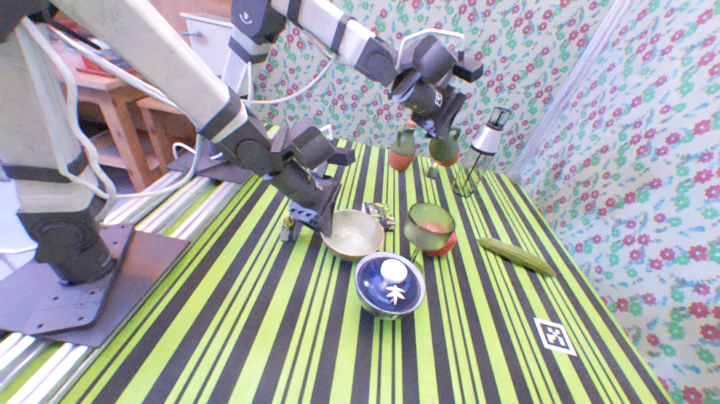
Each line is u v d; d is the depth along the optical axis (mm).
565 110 851
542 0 727
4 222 1354
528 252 642
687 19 551
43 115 259
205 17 1222
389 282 424
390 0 764
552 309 564
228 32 1238
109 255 406
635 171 594
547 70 827
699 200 472
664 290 495
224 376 366
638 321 527
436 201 815
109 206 319
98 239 382
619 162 635
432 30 448
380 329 460
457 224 741
